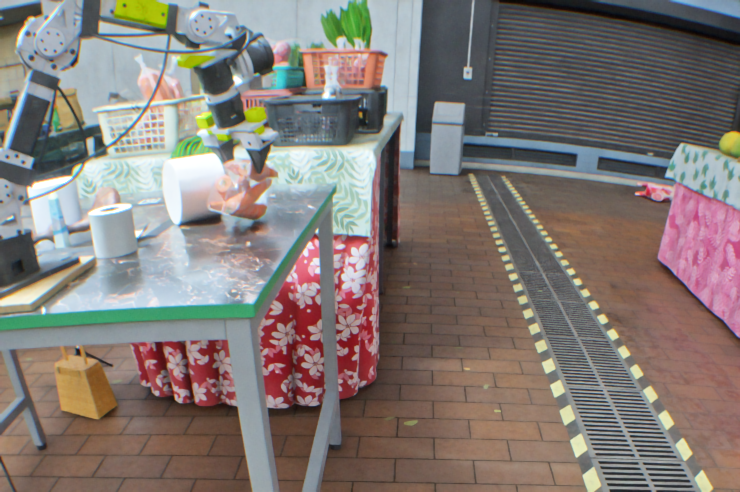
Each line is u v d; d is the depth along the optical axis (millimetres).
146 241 948
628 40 6061
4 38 6977
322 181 1594
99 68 5327
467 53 6052
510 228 4426
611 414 2224
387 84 5944
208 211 1043
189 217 1029
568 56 6186
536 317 2920
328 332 1631
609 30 5982
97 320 696
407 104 6117
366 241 1741
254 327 763
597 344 2722
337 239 1725
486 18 5792
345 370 2016
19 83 7525
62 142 2897
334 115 1561
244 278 789
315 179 1588
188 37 717
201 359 1870
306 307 1826
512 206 5144
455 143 6130
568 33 6004
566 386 2354
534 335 2734
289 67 1811
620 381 2438
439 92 6337
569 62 6235
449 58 6078
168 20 675
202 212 1036
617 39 6055
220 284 767
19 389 1608
